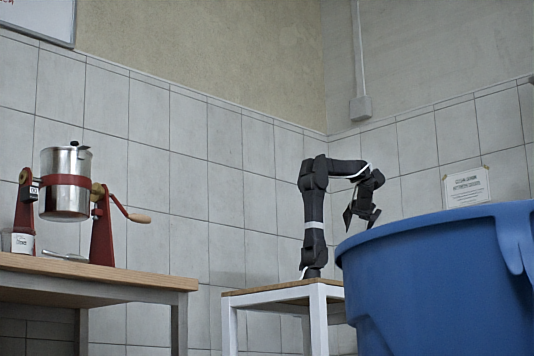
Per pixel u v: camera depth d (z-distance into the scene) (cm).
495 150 341.0
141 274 226.5
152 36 333.3
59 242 280.0
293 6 408.1
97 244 250.0
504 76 344.4
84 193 240.2
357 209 308.2
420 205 361.3
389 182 375.0
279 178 371.9
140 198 310.7
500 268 112.8
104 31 315.1
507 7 349.3
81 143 296.0
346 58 406.4
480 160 345.1
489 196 338.6
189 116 339.1
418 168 365.7
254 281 345.9
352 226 384.5
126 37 322.8
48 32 294.4
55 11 298.7
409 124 373.4
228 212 343.5
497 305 111.9
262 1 390.9
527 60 338.2
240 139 358.7
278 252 360.8
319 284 245.8
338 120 402.4
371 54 396.1
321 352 239.9
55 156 239.4
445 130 359.7
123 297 225.9
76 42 304.0
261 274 349.9
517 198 330.0
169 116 331.2
